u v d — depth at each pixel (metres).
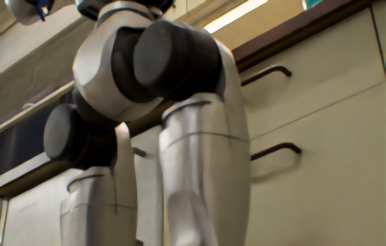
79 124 0.916
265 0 1.747
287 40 1.099
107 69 0.842
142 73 0.790
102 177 0.893
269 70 1.057
